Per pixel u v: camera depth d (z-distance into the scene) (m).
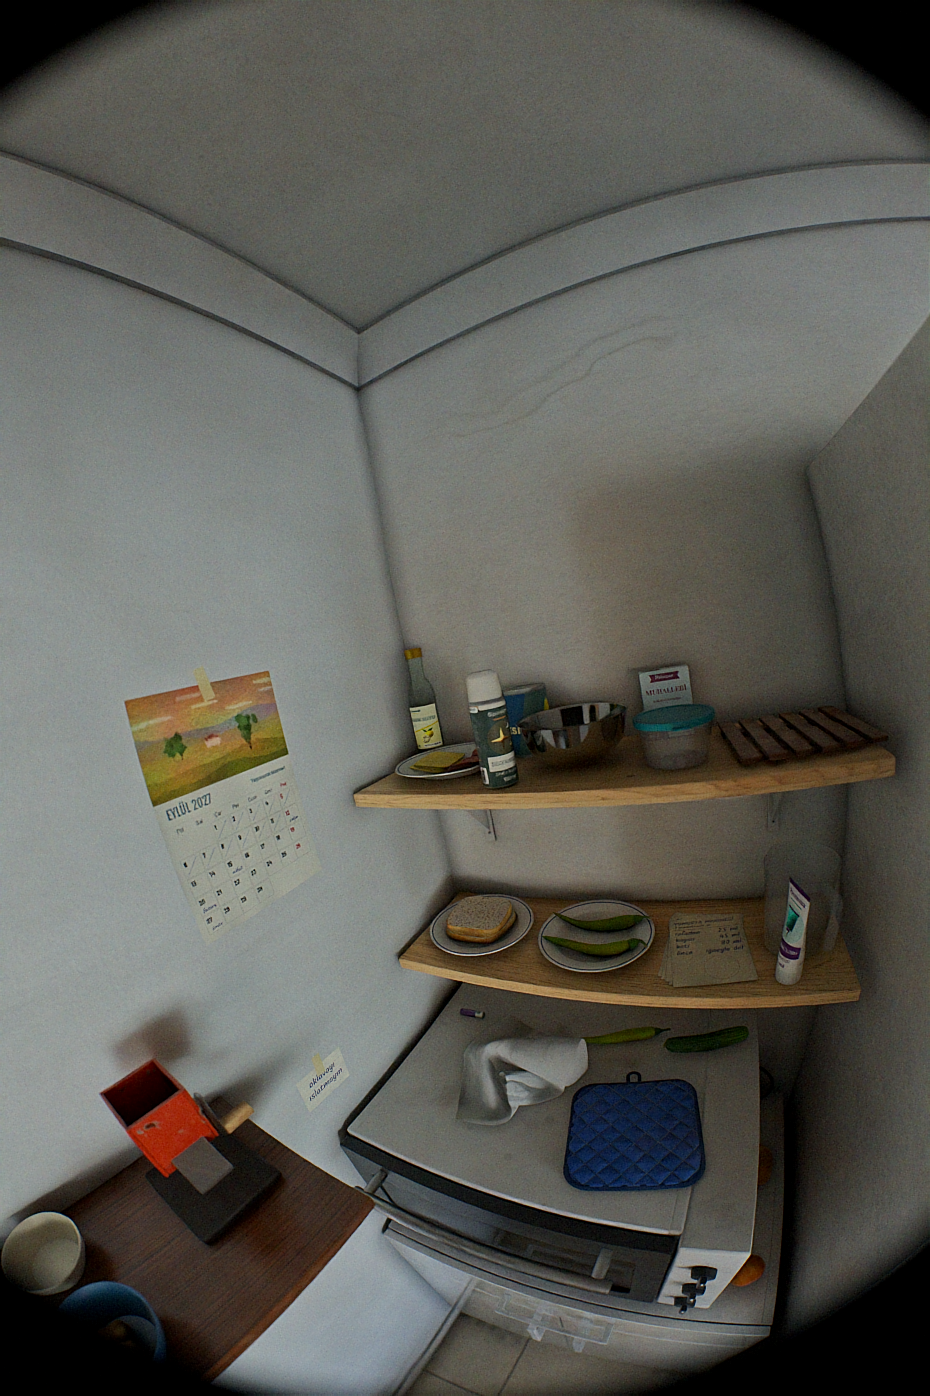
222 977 0.428
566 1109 0.473
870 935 0.375
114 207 0.284
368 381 0.813
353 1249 0.402
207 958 0.419
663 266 0.512
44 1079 0.218
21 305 0.264
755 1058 0.446
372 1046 0.603
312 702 0.645
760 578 0.553
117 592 0.404
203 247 0.414
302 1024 0.504
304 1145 0.430
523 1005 0.733
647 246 0.499
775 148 0.269
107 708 0.383
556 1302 0.278
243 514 0.568
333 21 0.138
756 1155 0.293
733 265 0.456
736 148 0.292
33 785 0.303
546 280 0.595
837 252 0.357
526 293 0.621
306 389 0.701
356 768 0.706
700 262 0.481
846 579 0.435
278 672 0.596
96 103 0.139
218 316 0.513
